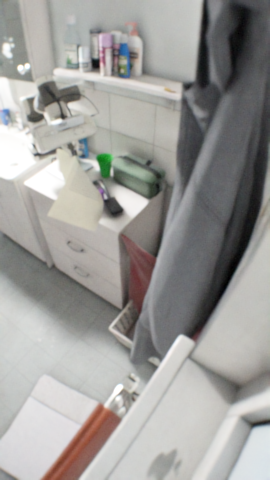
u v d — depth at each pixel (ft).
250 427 0.968
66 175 3.180
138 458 1.029
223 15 0.663
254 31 0.707
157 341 2.113
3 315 5.594
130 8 2.727
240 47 0.812
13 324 5.475
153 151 4.099
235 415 1.040
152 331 2.090
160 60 3.035
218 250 1.343
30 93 4.723
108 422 1.720
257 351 0.935
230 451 0.909
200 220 1.239
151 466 1.007
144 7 2.641
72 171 2.807
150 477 0.975
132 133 4.085
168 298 1.721
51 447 3.897
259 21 0.678
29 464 3.675
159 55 2.994
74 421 4.220
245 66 0.814
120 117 3.998
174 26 2.641
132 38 2.851
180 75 3.040
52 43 3.670
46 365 4.959
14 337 5.288
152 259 3.454
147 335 2.911
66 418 4.244
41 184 4.289
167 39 2.796
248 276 0.714
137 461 1.021
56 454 3.826
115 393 1.858
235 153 0.999
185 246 1.392
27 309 5.725
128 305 4.966
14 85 4.812
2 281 6.154
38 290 6.046
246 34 0.751
